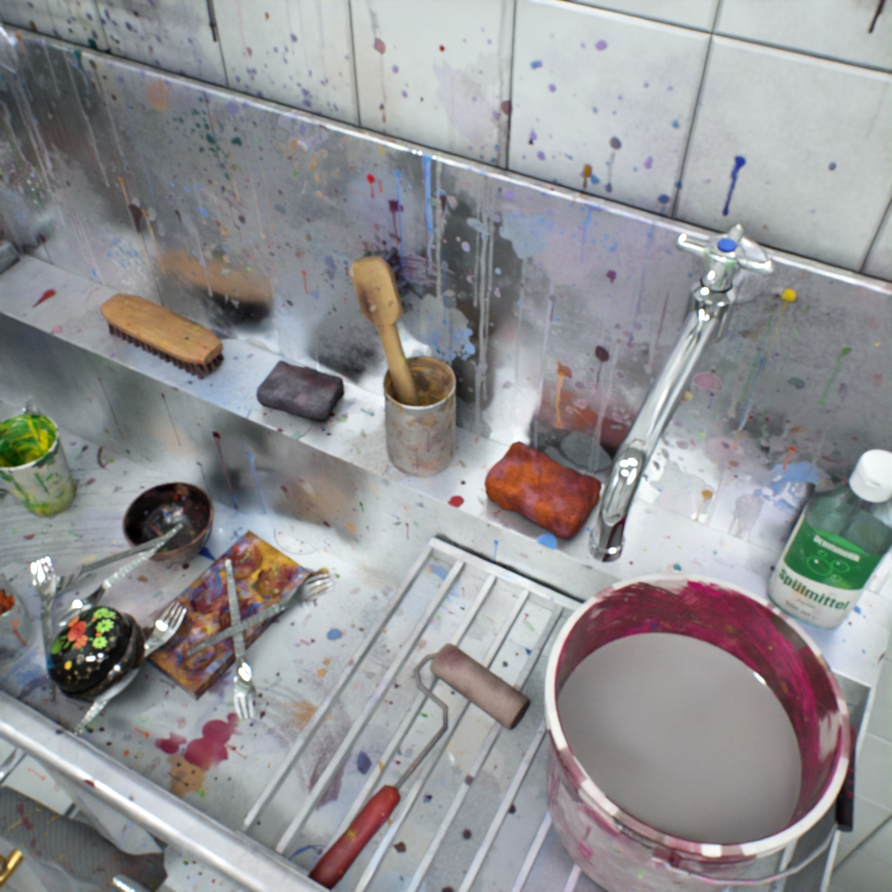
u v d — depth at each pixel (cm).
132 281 114.7
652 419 59.8
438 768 98.5
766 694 75.8
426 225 83.7
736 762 72.0
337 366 105.6
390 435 94.8
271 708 103.1
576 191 76.5
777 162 65.8
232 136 88.2
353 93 80.4
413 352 97.1
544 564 93.8
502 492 92.2
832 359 72.3
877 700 102.6
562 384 89.3
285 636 109.1
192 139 91.3
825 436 77.8
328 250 92.7
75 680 97.4
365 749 99.9
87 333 112.5
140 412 115.4
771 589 85.3
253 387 106.3
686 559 90.4
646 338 80.1
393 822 80.2
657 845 61.8
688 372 62.8
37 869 92.1
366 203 85.5
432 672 87.8
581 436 93.2
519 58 70.2
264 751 99.8
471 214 80.2
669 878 68.0
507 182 76.0
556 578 94.5
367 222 87.2
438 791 96.9
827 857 72.1
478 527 95.1
